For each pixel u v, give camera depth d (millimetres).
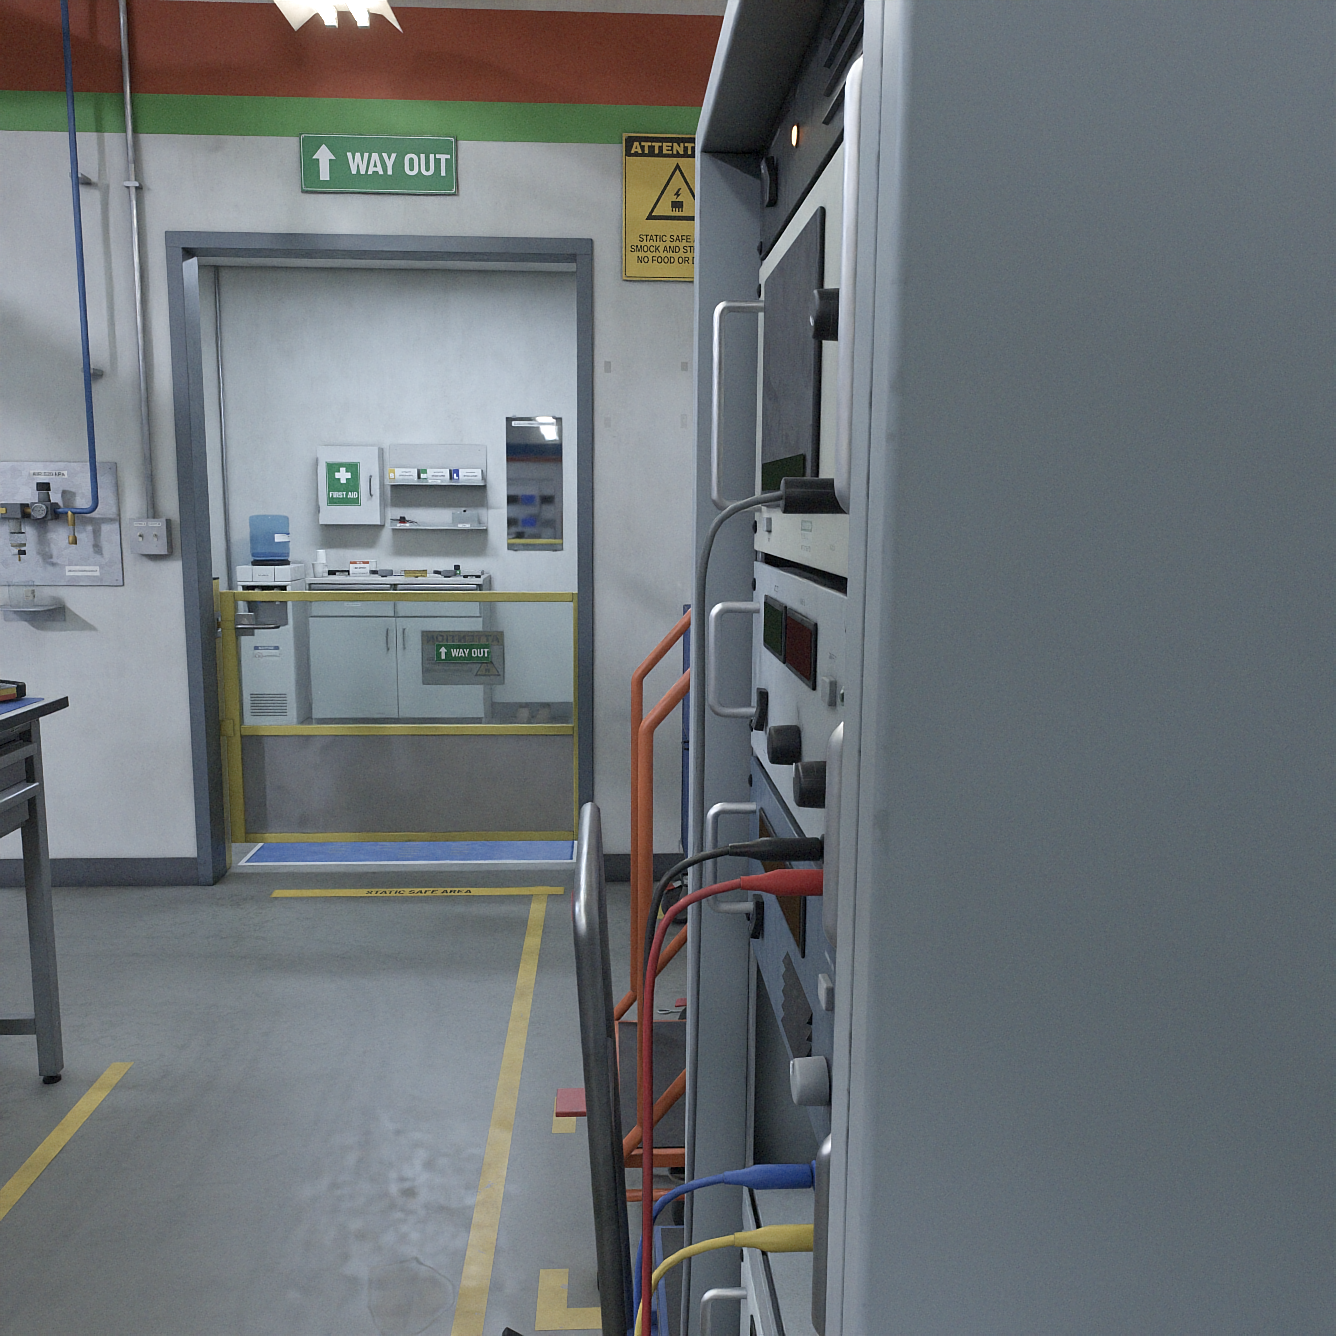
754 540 800
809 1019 576
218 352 6758
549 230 3764
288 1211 2172
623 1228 1616
